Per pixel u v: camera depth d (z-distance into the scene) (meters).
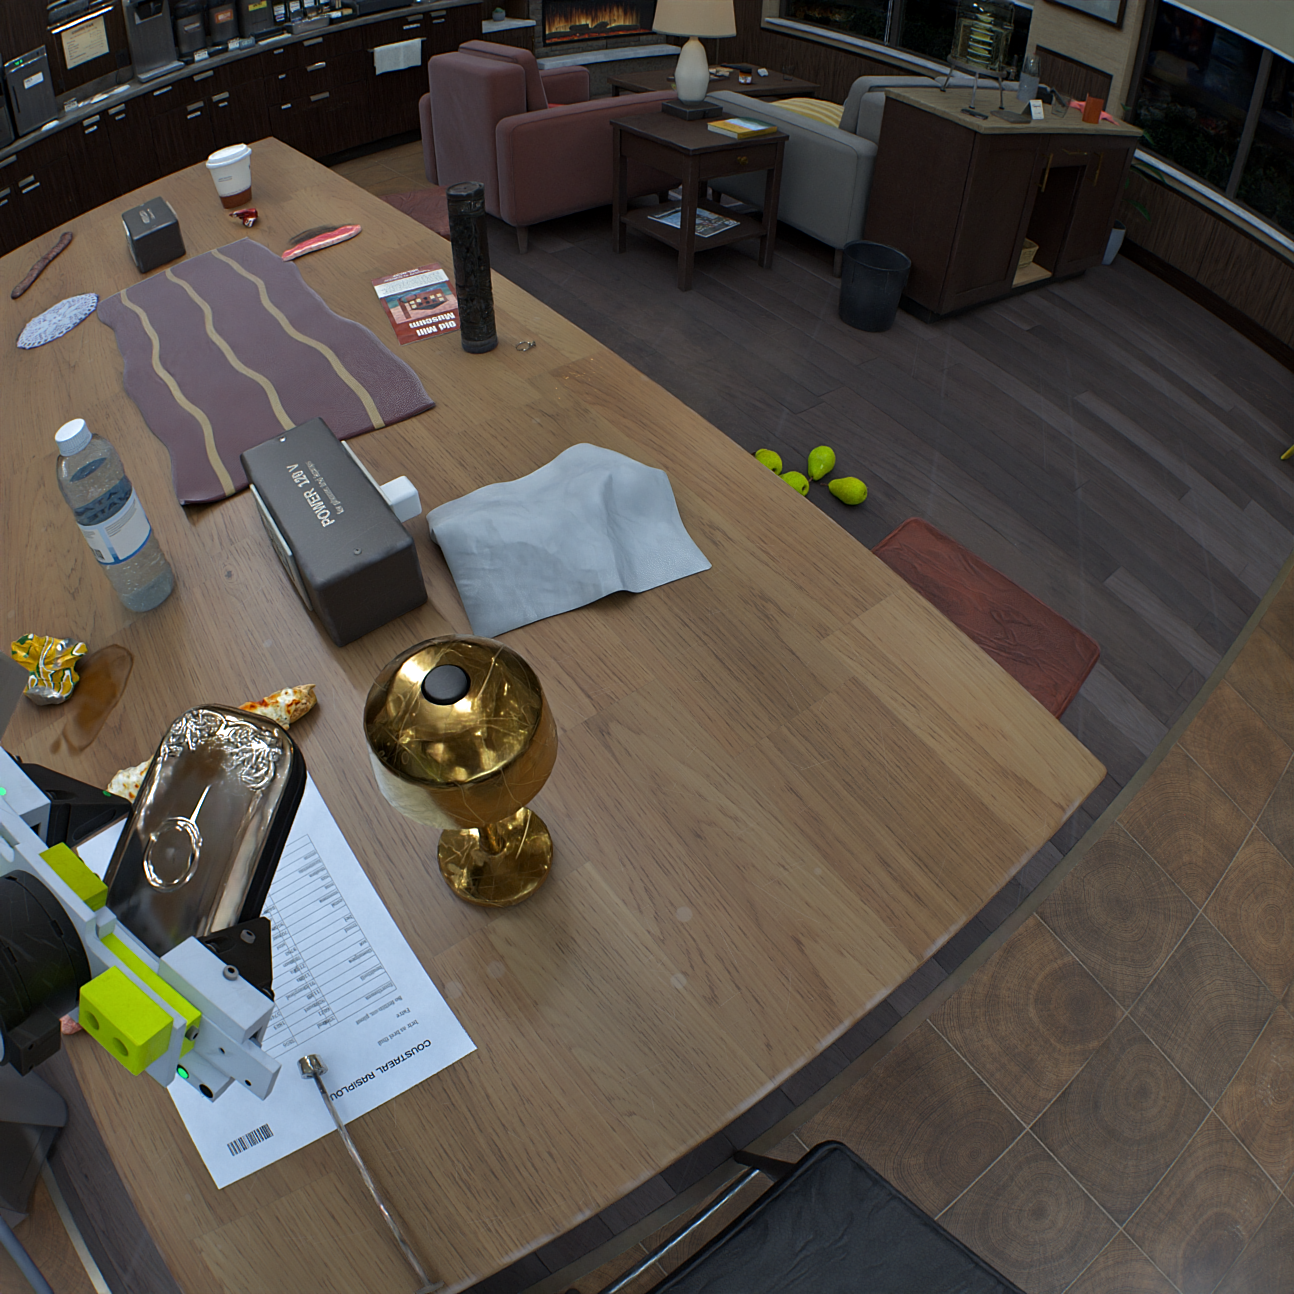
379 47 3.411
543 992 0.514
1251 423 2.610
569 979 0.520
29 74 2.399
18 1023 0.200
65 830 0.305
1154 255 3.346
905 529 1.160
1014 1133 1.206
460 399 0.889
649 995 0.514
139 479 0.821
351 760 0.615
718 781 0.611
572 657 0.677
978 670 0.675
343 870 0.559
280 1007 0.495
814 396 2.446
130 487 0.623
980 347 2.707
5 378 1.001
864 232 2.735
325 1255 0.393
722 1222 1.141
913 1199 1.148
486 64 2.492
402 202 1.890
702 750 0.626
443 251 1.132
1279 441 2.559
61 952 0.229
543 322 0.991
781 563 0.743
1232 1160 1.096
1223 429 2.550
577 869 0.567
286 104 3.395
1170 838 1.555
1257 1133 1.119
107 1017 0.216
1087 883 1.503
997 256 2.640
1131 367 2.745
